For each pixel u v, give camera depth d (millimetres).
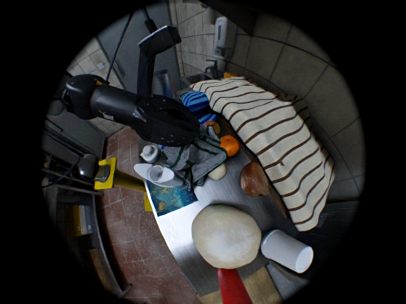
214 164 248
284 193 176
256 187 181
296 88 236
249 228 161
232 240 148
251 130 223
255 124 223
